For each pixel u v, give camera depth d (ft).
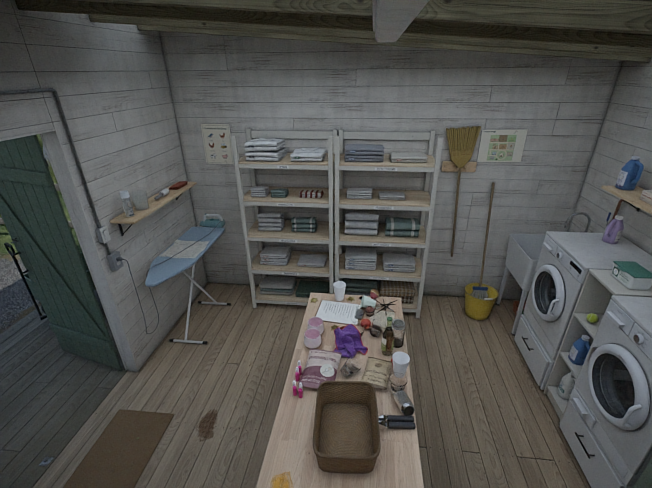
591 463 7.143
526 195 11.361
